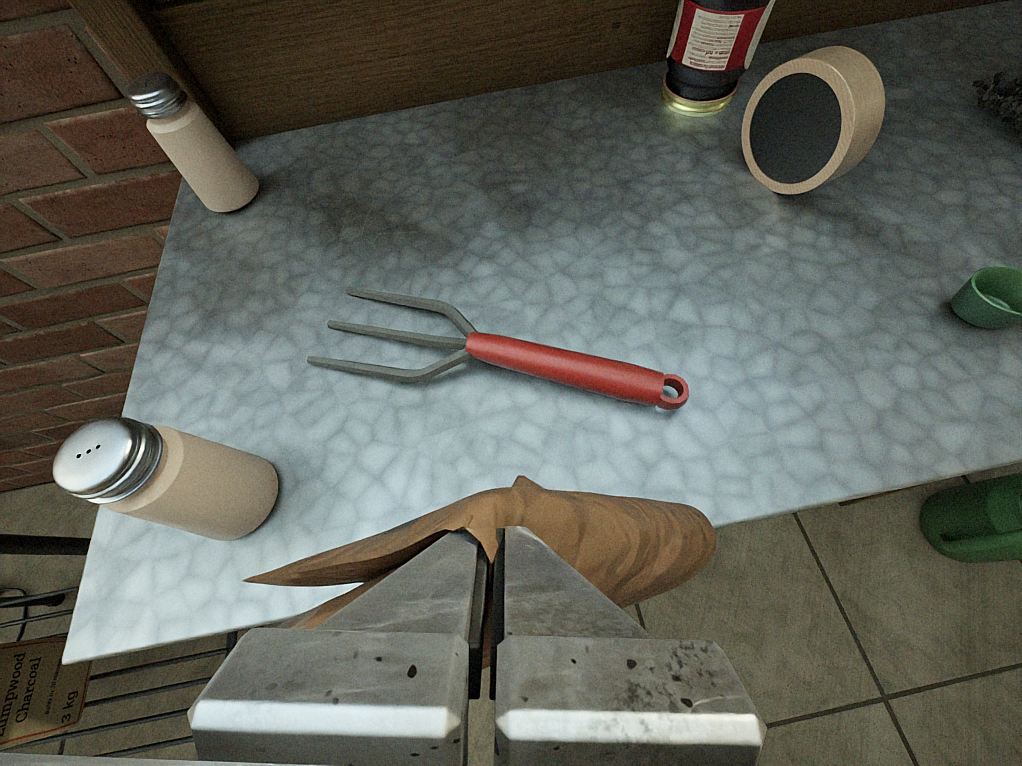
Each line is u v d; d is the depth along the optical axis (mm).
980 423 271
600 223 373
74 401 906
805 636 933
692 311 325
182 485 211
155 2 384
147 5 362
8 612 1075
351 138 456
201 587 260
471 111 462
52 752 934
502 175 411
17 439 993
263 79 423
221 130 444
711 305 326
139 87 326
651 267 347
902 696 875
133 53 368
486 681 939
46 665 747
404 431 297
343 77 435
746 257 345
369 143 450
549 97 464
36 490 1223
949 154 382
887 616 938
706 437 280
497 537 89
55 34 387
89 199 529
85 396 897
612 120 438
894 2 470
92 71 417
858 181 374
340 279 366
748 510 257
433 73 448
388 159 435
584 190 394
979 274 294
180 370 335
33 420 935
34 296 646
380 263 371
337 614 59
